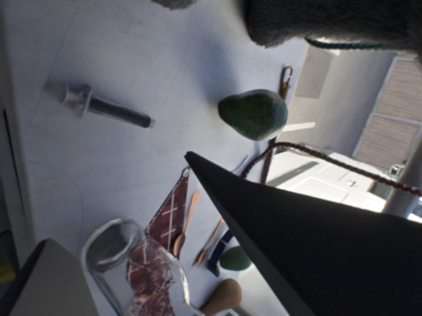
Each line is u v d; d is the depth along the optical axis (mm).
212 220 433
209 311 534
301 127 4445
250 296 1111
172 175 305
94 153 215
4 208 859
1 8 139
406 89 9371
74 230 229
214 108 316
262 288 1166
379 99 9813
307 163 3209
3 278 892
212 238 461
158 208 309
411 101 9335
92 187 226
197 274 472
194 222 389
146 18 204
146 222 302
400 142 9806
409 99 9364
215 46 276
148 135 252
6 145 558
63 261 62
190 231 390
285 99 442
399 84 9487
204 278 506
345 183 2765
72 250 236
